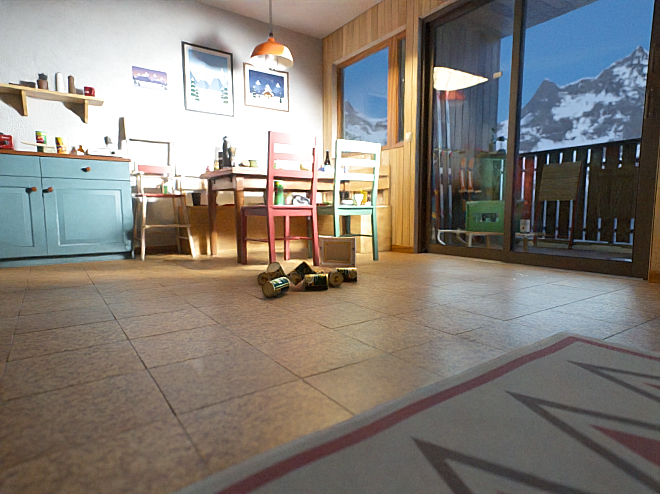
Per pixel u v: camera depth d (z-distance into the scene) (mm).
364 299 1888
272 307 1742
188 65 3961
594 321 1527
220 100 4164
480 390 935
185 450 719
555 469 659
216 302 1842
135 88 3719
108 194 3304
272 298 1918
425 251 3763
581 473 651
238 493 603
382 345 1253
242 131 4334
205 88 4069
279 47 3419
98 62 3547
